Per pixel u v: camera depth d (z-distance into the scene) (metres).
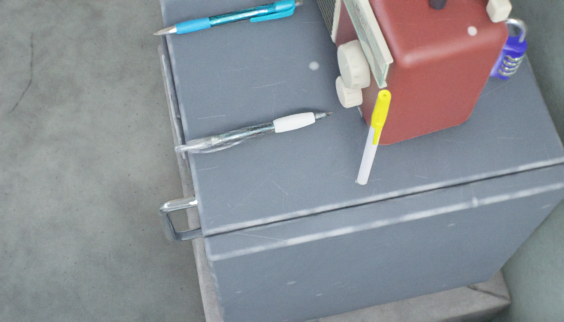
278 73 0.704
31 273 1.345
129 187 1.412
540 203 0.691
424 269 0.812
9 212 1.390
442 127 0.664
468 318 0.953
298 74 0.704
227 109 0.689
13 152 1.438
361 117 0.687
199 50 0.713
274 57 0.711
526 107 0.693
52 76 1.505
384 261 0.750
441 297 0.927
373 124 0.560
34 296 1.328
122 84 1.499
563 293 0.786
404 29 0.552
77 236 1.373
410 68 0.551
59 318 1.313
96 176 1.420
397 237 0.688
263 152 0.672
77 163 1.430
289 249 0.651
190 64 0.707
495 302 0.926
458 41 0.551
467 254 0.796
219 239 0.639
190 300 1.328
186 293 1.333
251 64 0.708
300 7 0.734
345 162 0.669
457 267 0.836
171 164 1.431
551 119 0.689
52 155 1.436
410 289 0.881
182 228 1.381
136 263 1.354
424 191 0.663
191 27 0.713
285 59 0.710
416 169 0.667
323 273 0.741
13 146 1.443
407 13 0.558
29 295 1.329
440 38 0.550
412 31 0.552
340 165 0.668
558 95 0.715
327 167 0.667
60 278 1.342
